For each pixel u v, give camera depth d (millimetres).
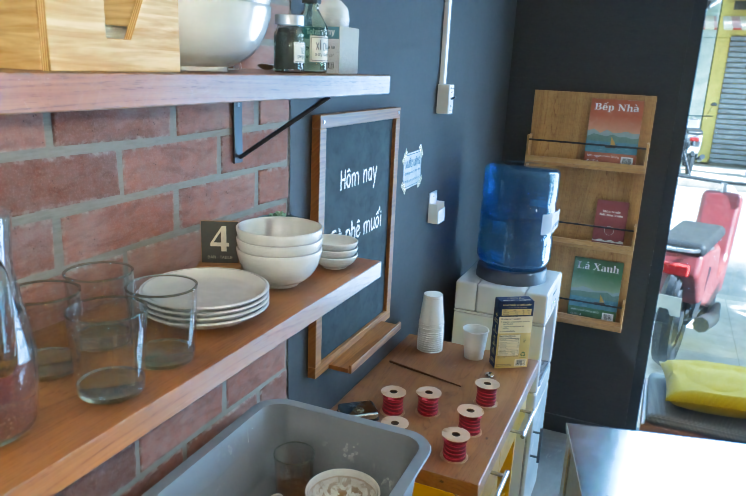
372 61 1614
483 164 2762
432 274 2330
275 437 1307
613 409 3122
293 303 956
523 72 2936
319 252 1008
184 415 1135
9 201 767
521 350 1949
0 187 754
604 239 2903
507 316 1911
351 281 1073
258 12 756
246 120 1175
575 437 1770
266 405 1288
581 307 3022
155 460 1081
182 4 703
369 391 1784
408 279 2101
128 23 659
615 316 2968
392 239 1857
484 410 1711
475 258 2877
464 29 2251
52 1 513
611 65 2785
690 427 2514
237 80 715
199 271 961
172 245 1041
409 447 1205
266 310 924
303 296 986
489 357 2028
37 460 564
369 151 1648
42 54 520
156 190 993
